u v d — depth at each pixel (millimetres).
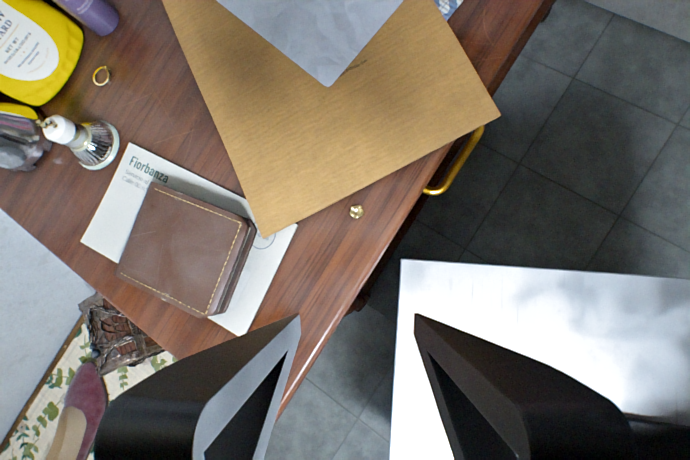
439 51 281
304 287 287
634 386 320
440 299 361
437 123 277
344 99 291
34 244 531
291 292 289
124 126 340
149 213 299
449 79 278
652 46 994
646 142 970
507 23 279
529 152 1026
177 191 298
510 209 1018
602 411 65
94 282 326
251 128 307
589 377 328
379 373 1036
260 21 315
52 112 359
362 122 286
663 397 315
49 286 594
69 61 348
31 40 316
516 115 1045
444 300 360
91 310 559
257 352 96
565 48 1039
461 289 358
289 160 296
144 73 342
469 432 99
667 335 320
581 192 987
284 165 296
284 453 1063
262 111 305
